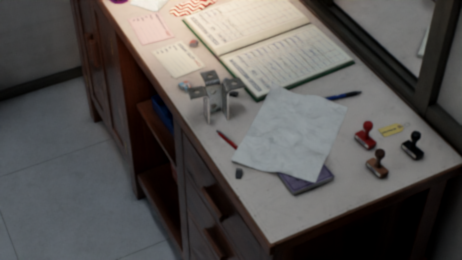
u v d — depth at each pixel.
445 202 1.918
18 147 3.054
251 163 1.716
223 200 1.832
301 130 1.805
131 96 2.483
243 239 1.786
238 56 2.000
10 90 3.259
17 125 3.151
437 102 1.809
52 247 2.679
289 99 1.890
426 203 1.809
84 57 2.896
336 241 1.802
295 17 2.124
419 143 1.771
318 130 1.805
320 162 1.707
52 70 3.322
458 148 1.751
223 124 1.824
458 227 1.901
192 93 1.758
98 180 2.917
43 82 3.309
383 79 1.949
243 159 1.721
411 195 1.754
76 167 2.969
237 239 1.831
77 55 3.334
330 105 1.867
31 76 3.289
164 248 2.672
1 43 3.111
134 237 2.710
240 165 1.722
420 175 1.696
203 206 2.017
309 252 1.774
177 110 1.864
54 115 3.195
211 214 1.975
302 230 1.582
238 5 2.170
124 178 2.924
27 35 3.146
